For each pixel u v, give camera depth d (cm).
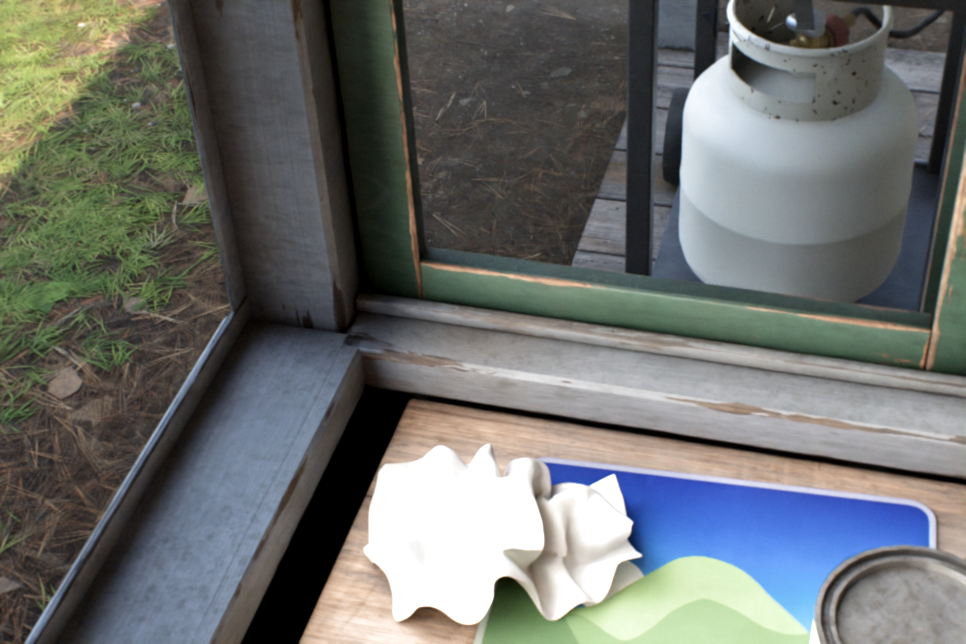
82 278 247.3
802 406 105.6
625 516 99.3
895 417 104.4
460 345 112.3
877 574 84.5
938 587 83.6
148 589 96.4
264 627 126.2
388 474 103.4
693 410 107.2
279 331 114.6
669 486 106.6
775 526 103.3
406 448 111.0
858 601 83.2
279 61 99.9
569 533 101.2
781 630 96.8
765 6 204.6
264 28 98.6
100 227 257.7
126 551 98.9
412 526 103.2
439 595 95.9
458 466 103.9
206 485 103.0
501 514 99.5
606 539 99.5
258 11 97.8
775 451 113.5
